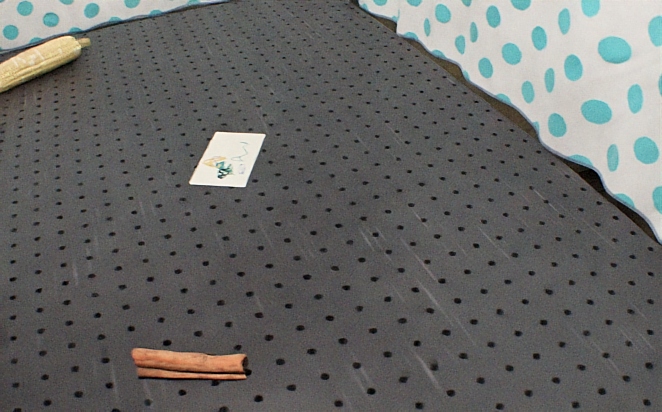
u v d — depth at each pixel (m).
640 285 0.448
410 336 0.420
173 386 0.390
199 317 0.439
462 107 0.676
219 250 0.497
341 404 0.384
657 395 0.366
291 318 0.437
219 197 0.554
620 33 0.468
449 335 0.420
